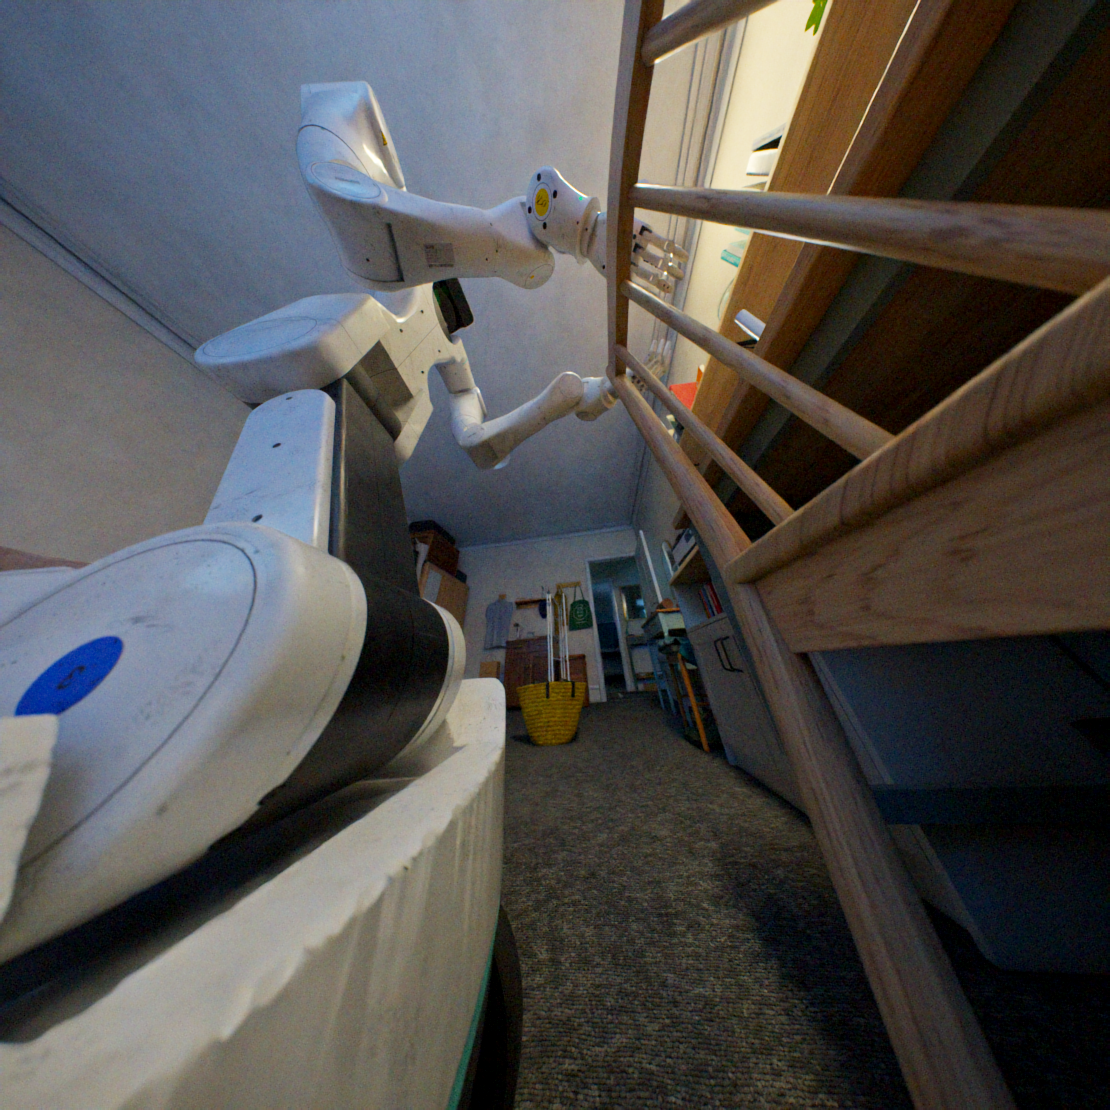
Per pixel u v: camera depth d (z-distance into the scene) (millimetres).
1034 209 71
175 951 61
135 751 78
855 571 120
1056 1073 232
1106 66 158
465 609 3946
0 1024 68
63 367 1304
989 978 300
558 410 644
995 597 80
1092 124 176
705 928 380
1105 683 428
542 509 3775
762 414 365
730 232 1155
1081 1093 221
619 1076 249
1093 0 122
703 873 479
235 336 296
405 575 245
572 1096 240
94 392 1380
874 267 217
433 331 549
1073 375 60
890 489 97
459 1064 100
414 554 3161
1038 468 71
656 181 1279
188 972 56
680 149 1202
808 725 143
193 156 1135
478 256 395
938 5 142
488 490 3305
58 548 1232
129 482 1451
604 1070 253
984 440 74
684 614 1267
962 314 273
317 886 78
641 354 1986
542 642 3154
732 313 964
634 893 448
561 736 1400
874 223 97
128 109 1036
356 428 289
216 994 51
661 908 417
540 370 2039
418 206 329
